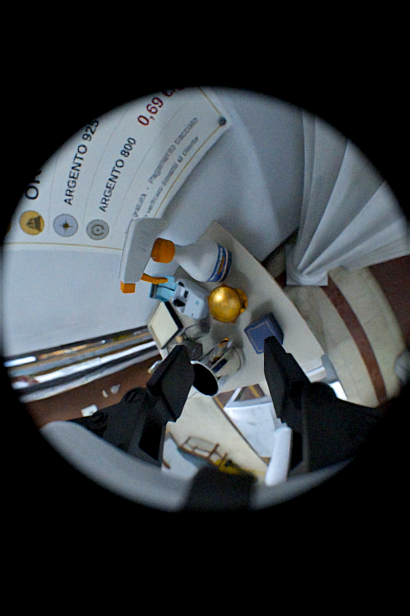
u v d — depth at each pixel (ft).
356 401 1.609
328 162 0.188
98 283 0.850
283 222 1.772
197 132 0.333
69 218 0.351
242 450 4.033
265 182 0.882
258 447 1.108
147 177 0.450
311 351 0.636
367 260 1.103
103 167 0.285
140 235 0.366
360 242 0.348
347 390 1.844
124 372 3.962
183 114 0.226
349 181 0.172
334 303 2.167
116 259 0.808
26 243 0.233
